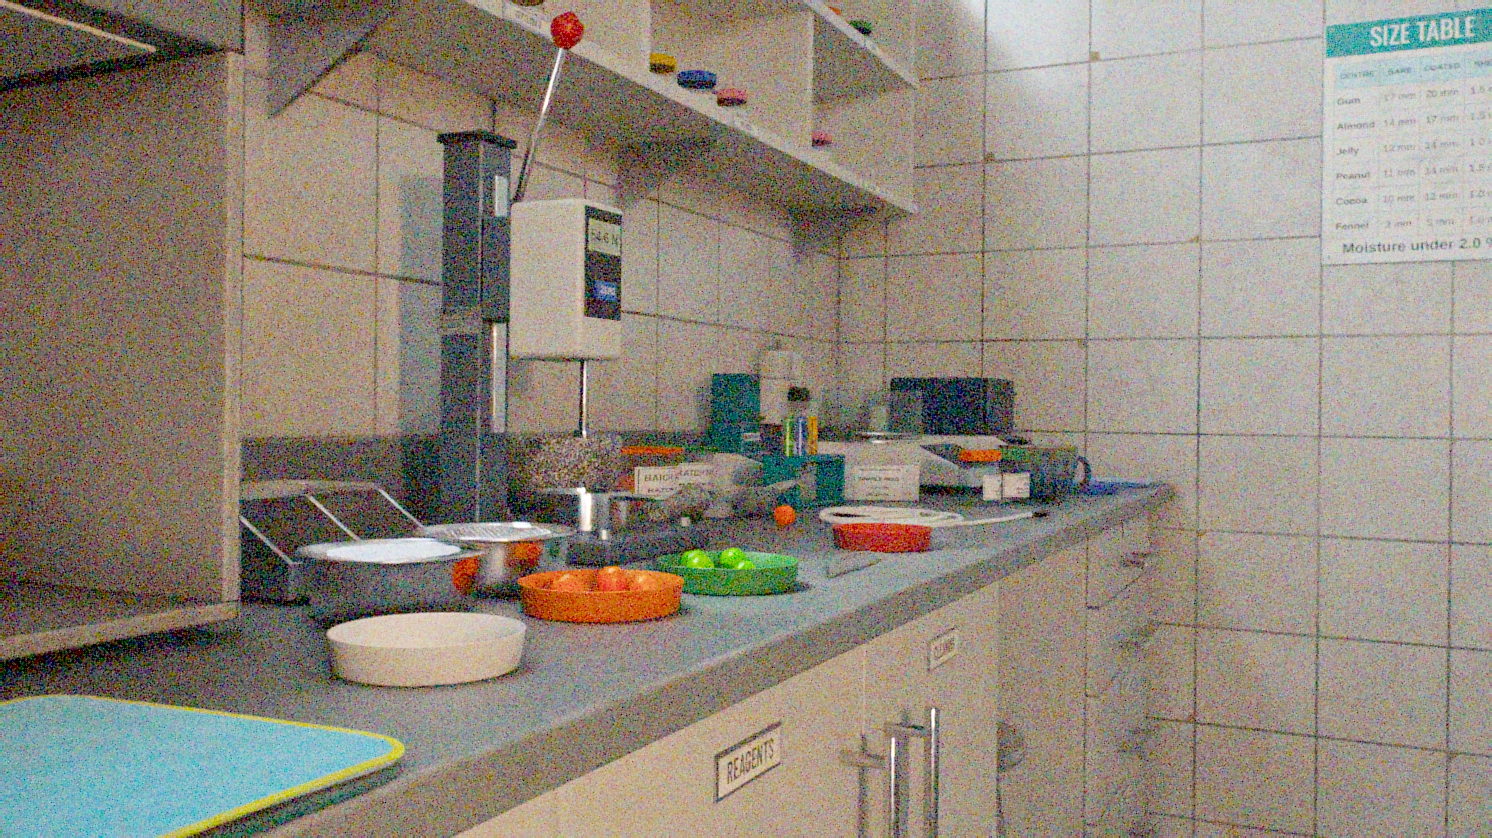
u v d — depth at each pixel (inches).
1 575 28.65
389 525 35.50
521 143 61.12
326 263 49.54
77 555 27.52
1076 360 91.57
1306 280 84.85
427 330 55.04
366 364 51.64
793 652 27.10
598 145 67.42
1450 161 81.00
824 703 33.46
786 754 31.20
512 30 48.23
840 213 89.86
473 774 17.14
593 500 40.39
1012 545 45.26
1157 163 89.09
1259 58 86.15
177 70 26.17
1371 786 83.13
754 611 29.51
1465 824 80.76
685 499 52.87
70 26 23.64
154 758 15.73
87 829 13.08
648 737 21.46
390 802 15.65
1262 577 86.06
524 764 18.21
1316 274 84.59
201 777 14.94
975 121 94.87
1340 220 83.82
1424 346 81.77
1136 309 89.72
